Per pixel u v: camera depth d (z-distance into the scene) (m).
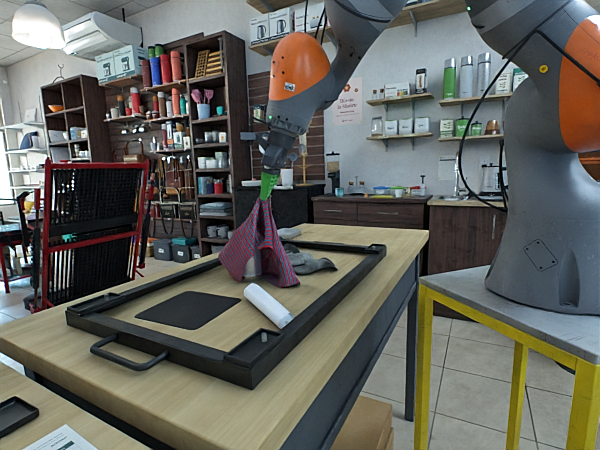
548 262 0.582
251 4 3.206
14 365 2.030
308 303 0.669
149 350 0.494
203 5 3.771
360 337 0.746
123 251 3.075
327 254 1.050
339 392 0.642
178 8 3.951
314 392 0.436
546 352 0.503
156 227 4.727
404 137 2.864
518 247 0.627
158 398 0.397
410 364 1.450
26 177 6.391
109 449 0.347
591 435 0.459
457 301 0.670
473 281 0.732
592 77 0.487
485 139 2.660
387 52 2.911
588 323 0.523
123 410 0.403
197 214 3.867
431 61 2.757
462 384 1.734
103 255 2.898
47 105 5.144
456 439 1.383
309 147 3.392
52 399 0.429
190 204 3.950
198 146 3.700
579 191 0.572
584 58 0.493
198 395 0.401
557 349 0.487
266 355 0.433
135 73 4.086
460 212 2.302
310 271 0.847
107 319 0.563
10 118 6.237
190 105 3.666
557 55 0.510
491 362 1.918
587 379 0.450
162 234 4.688
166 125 3.973
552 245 0.580
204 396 0.399
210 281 0.823
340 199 2.858
